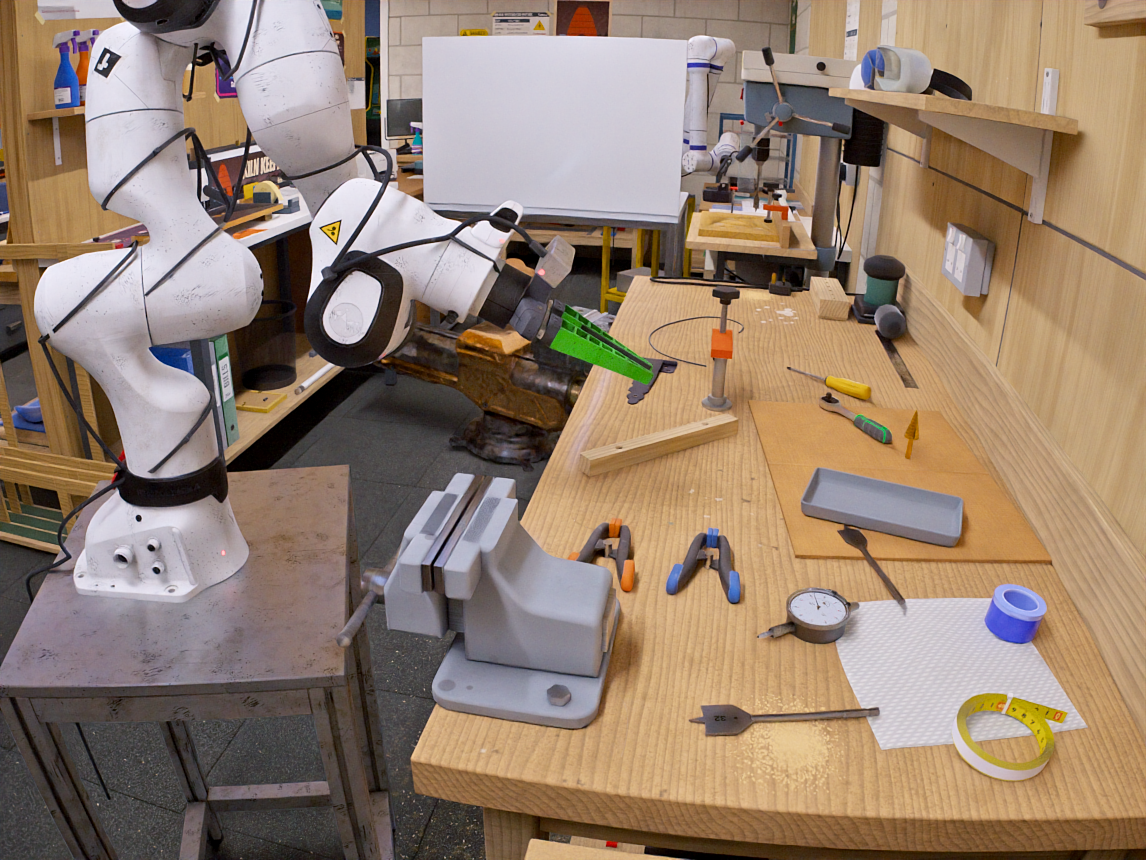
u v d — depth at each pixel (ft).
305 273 12.155
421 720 5.946
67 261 2.552
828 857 2.028
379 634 6.873
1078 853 1.864
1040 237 3.122
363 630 4.248
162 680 2.495
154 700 2.505
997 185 3.681
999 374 3.508
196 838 4.226
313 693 2.616
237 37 2.367
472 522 2.084
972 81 4.058
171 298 2.620
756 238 6.598
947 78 3.634
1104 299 2.503
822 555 2.704
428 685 6.312
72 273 2.504
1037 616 2.208
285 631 2.793
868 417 3.814
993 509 2.997
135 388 2.672
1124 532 2.212
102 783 3.455
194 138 2.752
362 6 13.430
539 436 10.045
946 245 4.149
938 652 2.206
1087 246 2.652
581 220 11.213
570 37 10.203
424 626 2.118
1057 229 2.940
